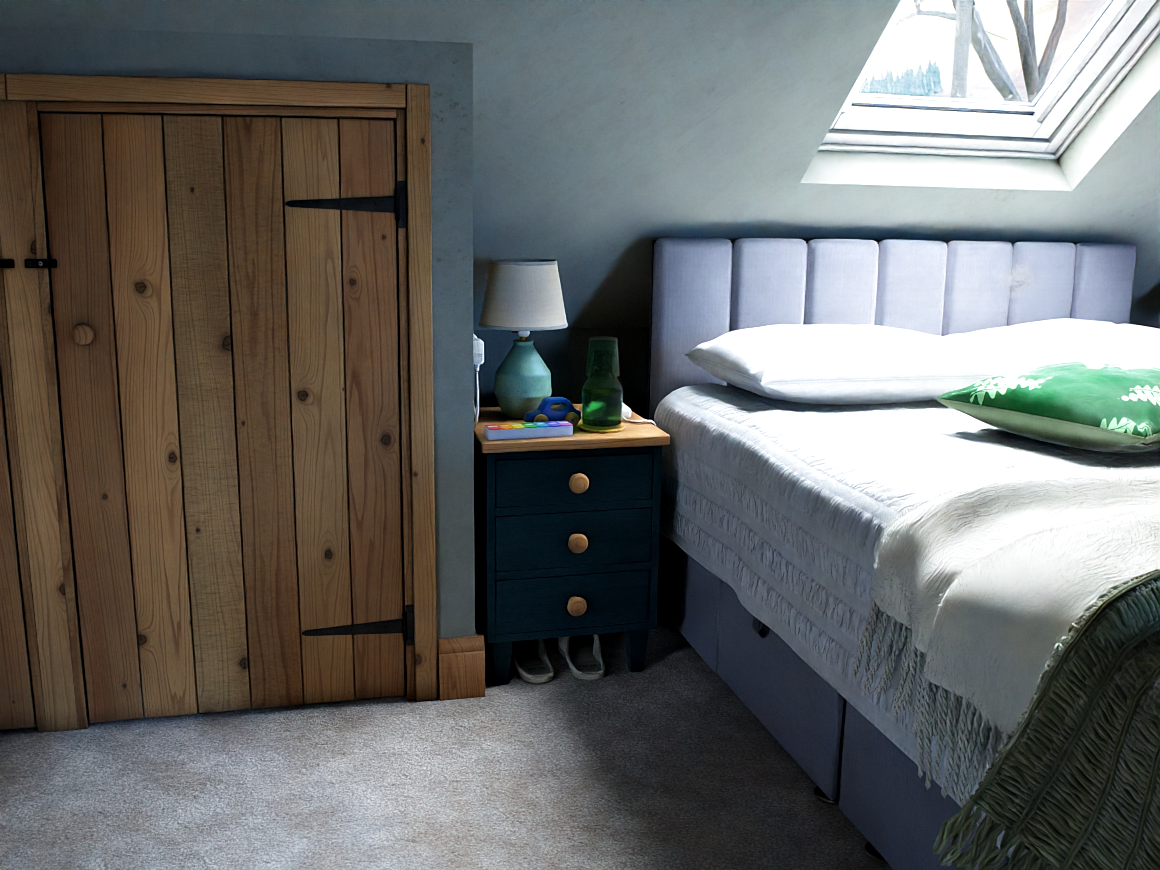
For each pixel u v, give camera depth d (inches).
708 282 105.29
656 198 102.23
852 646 66.81
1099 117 106.40
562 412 94.90
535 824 73.72
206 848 70.07
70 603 83.18
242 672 87.70
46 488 81.06
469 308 86.47
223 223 80.49
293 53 79.42
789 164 100.71
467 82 82.92
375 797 76.70
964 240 116.08
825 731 74.08
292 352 83.63
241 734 85.31
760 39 86.46
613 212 103.11
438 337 86.33
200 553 84.95
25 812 73.47
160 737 84.47
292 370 83.91
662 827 73.56
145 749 82.55
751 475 79.68
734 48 86.91
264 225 81.25
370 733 85.96
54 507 81.48
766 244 106.07
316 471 85.94
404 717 88.75
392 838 71.76
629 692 93.96
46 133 76.26
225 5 75.88
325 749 83.29
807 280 108.73
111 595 83.88
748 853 70.65
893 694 62.36
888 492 65.98
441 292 85.67
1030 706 45.03
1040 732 44.23
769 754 83.57
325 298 83.44
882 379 91.11
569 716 89.42
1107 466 73.29
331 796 76.70
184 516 84.26
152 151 78.27
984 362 94.08
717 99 91.78
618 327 121.10
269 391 83.79
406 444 87.26
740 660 88.32
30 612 82.56
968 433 83.63
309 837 71.64
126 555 83.56
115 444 81.72
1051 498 59.97
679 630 102.75
